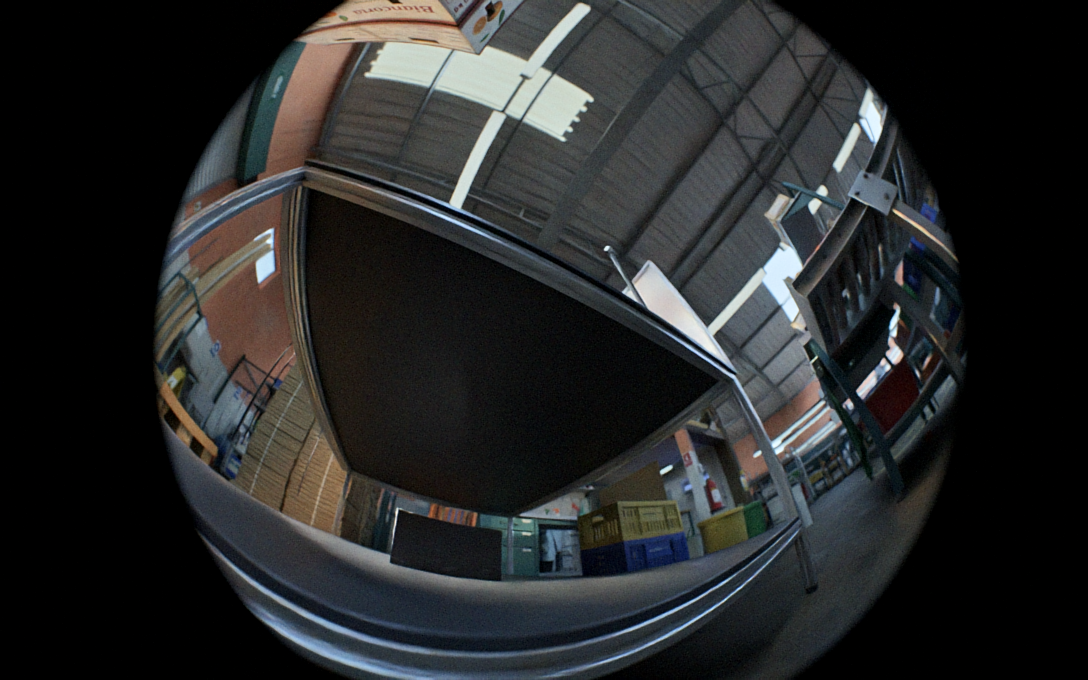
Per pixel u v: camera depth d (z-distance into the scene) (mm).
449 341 563
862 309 456
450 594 178
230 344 1791
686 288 6825
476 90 2643
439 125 2931
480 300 499
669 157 4129
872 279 411
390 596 98
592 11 1601
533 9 1496
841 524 456
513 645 67
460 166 3639
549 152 3799
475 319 529
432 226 361
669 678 128
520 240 425
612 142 2000
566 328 559
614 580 393
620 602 148
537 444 897
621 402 752
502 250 402
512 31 1850
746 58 1947
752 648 115
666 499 3155
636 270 6215
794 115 2852
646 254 5911
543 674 56
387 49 1396
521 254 410
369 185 306
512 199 4372
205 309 1014
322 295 440
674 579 215
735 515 1186
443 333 547
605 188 4523
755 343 7476
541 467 1045
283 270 347
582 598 199
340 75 1318
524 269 428
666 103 3223
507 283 479
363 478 1235
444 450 925
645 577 334
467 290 482
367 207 316
